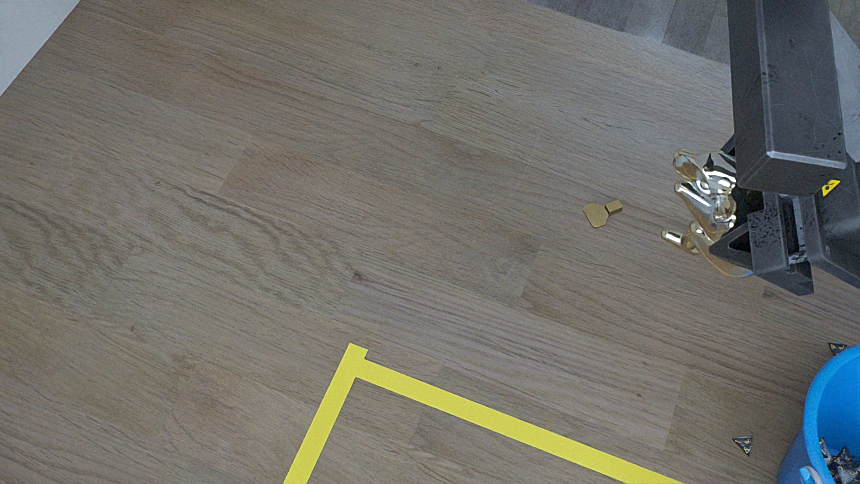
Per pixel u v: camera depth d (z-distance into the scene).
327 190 0.791
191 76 0.852
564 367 0.713
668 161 0.819
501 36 0.890
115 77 0.848
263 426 0.681
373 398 0.695
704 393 0.706
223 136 0.817
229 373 0.702
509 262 0.760
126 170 0.795
